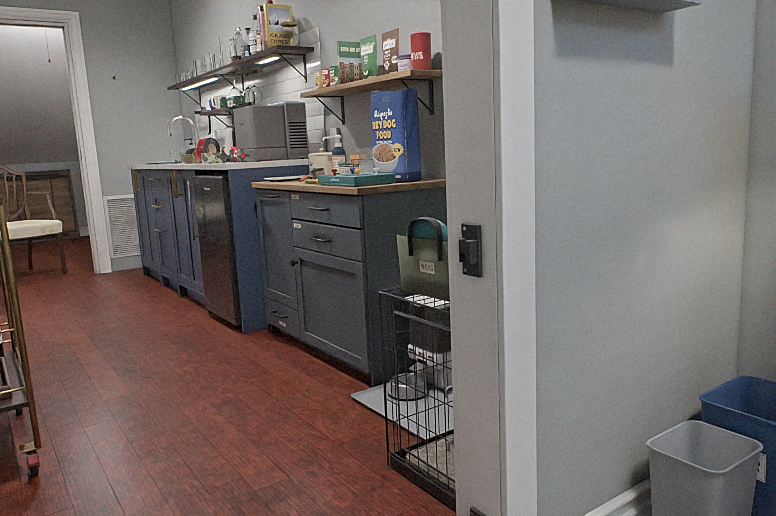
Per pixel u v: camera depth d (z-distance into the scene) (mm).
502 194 1091
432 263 1617
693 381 1579
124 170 5260
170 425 2205
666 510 1367
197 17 4817
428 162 2699
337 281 2564
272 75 3840
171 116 5428
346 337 2567
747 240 1636
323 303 2697
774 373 1626
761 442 1404
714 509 1281
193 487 1785
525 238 1137
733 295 1647
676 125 1403
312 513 1629
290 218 2835
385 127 2496
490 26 1055
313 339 2811
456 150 1171
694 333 1555
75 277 5108
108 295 4369
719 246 1575
